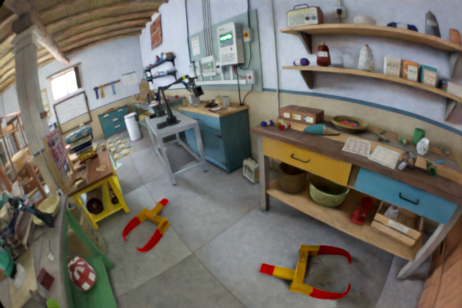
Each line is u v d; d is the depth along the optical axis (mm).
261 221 1449
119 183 2084
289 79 1497
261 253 1168
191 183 2014
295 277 900
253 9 1383
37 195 1715
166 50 2993
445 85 489
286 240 1247
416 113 814
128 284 877
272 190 1436
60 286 237
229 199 1732
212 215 1550
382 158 716
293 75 1450
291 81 1492
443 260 465
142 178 2172
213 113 1828
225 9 1604
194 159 2535
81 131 1456
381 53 843
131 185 2033
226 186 1922
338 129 1079
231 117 1903
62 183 971
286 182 1320
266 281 963
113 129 4138
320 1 946
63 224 529
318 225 1328
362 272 865
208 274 1030
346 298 737
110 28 2460
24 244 257
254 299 854
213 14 1759
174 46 2709
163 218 1526
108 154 1725
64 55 2182
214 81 2205
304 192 1370
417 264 579
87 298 532
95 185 1266
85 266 661
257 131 1173
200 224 1458
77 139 1441
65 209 631
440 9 302
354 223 996
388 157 716
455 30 258
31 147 895
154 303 786
